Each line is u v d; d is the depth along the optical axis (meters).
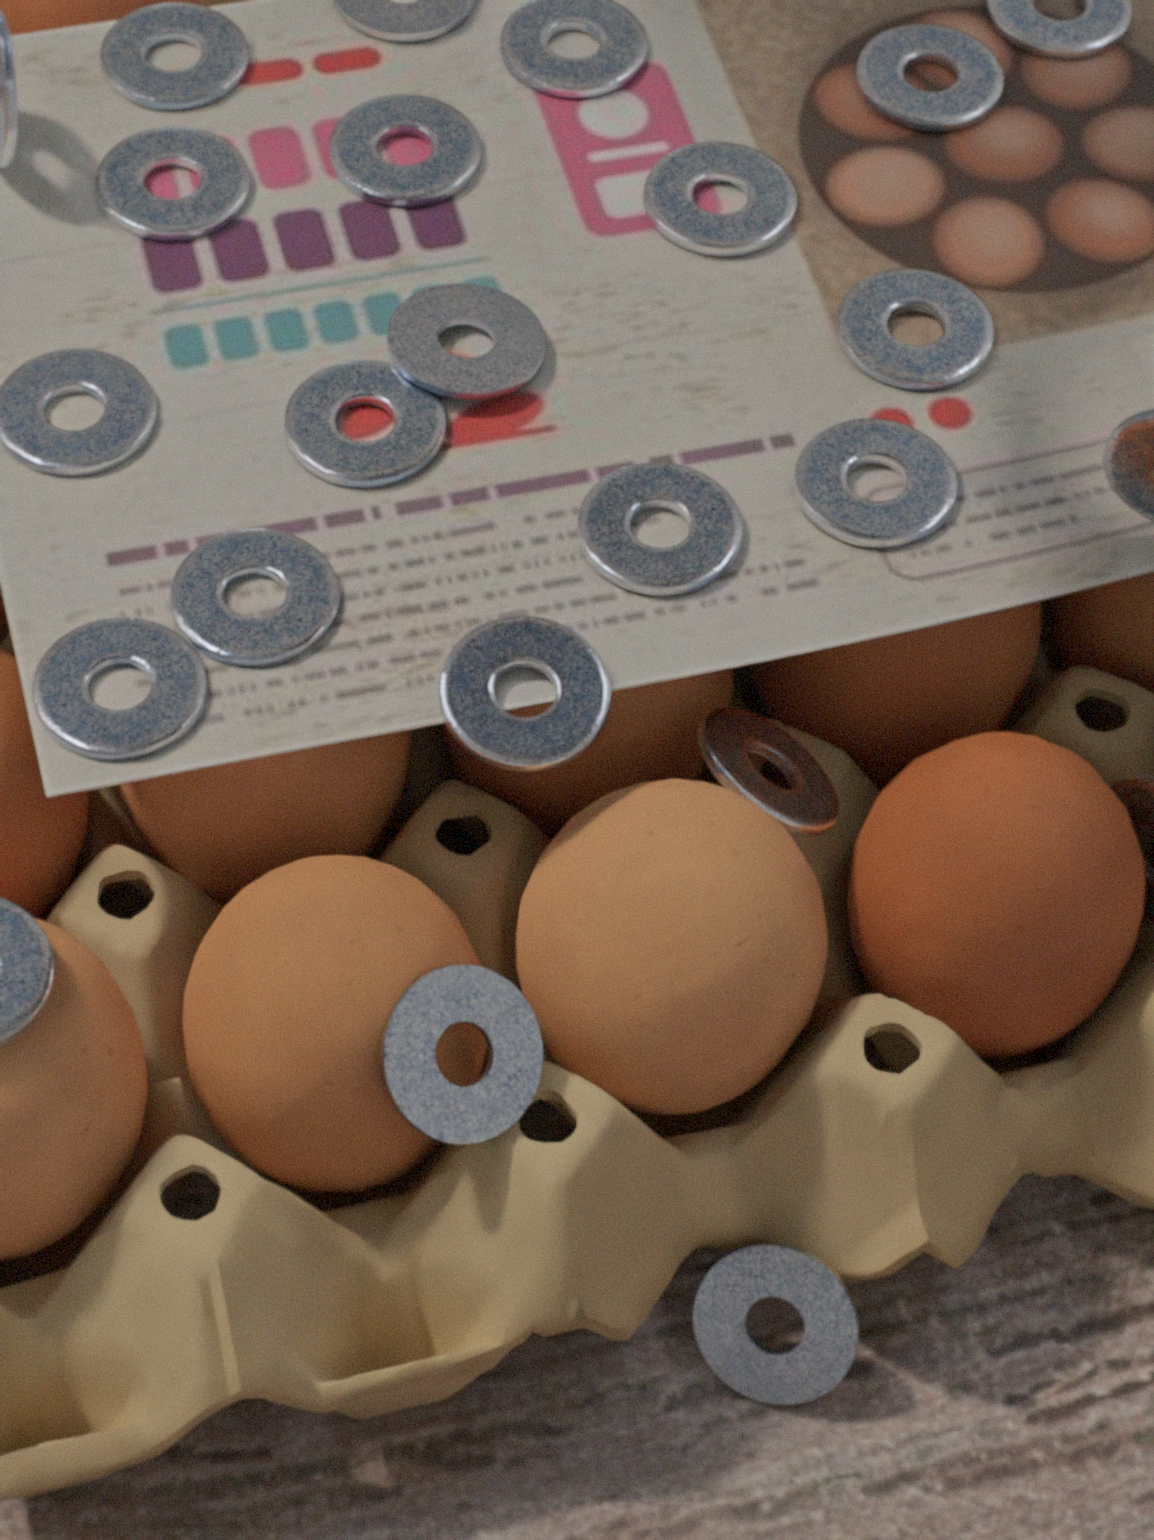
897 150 0.524
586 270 0.506
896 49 0.535
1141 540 0.474
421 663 0.460
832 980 0.483
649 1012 0.447
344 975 0.436
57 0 0.544
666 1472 0.464
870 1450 0.467
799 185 0.519
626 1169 0.453
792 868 0.454
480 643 0.458
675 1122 0.494
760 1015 0.451
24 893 0.468
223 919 0.449
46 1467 0.436
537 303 0.501
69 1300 0.442
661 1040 0.449
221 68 0.526
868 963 0.474
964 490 0.482
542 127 0.524
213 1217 0.437
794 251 0.510
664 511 0.478
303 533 0.473
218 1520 0.457
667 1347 0.475
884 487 0.482
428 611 0.466
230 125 0.522
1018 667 0.493
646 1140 0.456
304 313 0.498
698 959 0.444
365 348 0.495
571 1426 0.467
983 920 0.455
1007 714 0.501
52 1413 0.450
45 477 0.477
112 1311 0.439
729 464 0.484
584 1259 0.448
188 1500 0.458
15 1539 0.454
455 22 0.535
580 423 0.488
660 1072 0.454
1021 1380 0.474
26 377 0.486
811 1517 0.460
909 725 0.489
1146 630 0.497
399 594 0.467
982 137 0.527
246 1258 0.436
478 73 0.531
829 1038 0.459
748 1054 0.455
